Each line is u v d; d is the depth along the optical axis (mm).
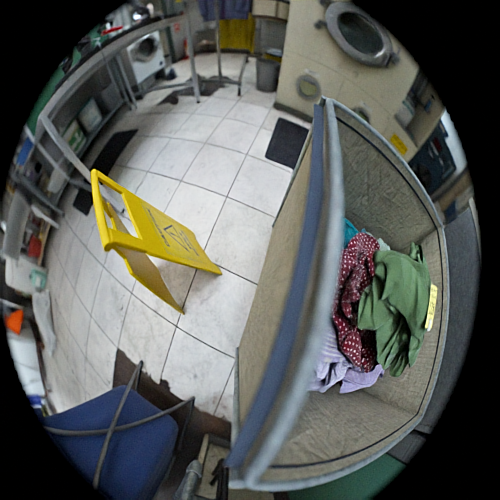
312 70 623
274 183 874
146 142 987
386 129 610
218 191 856
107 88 692
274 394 105
